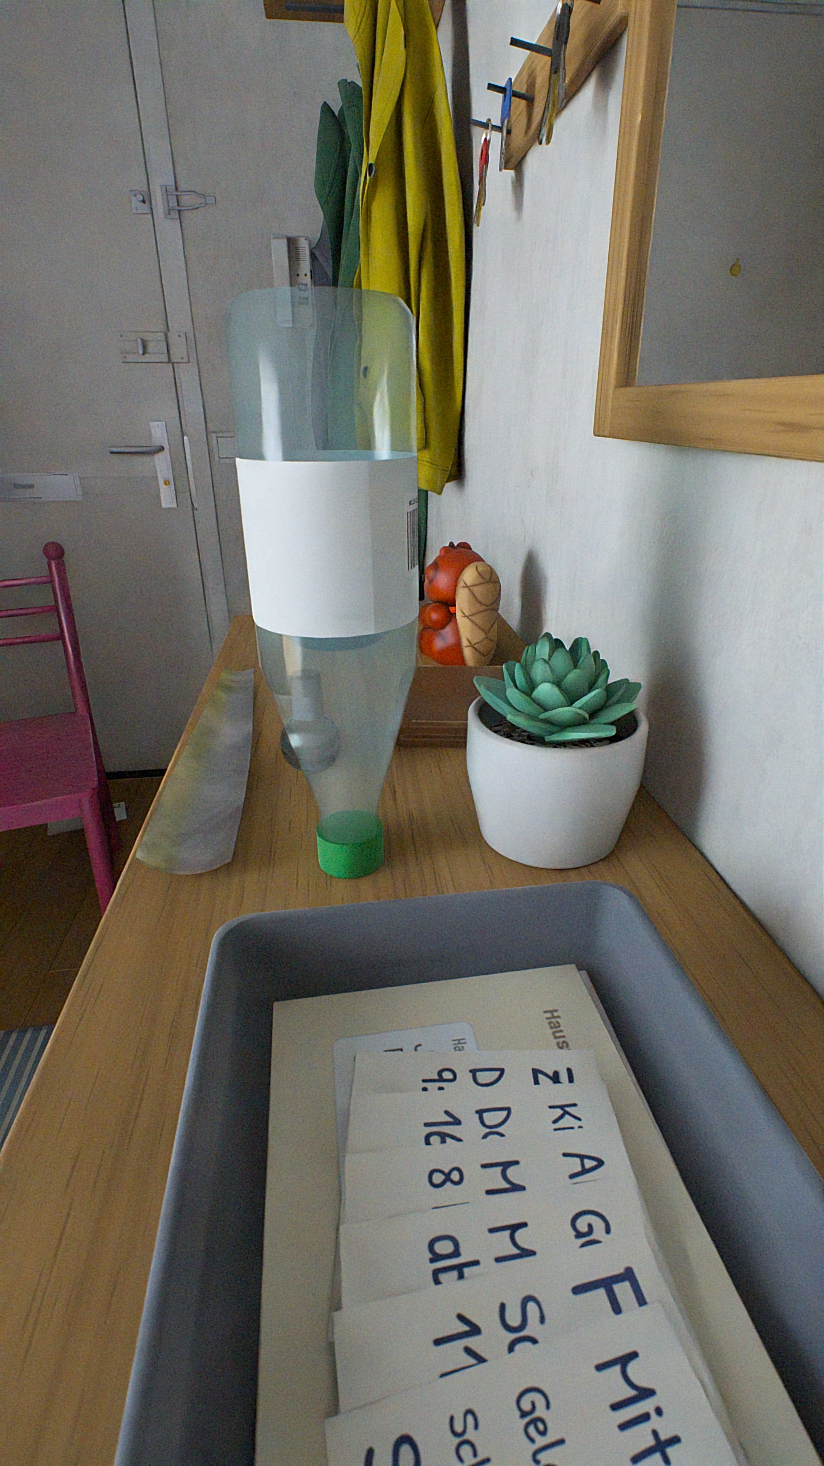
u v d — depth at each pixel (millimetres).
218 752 437
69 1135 209
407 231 785
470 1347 152
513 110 542
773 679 277
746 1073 186
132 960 274
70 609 1731
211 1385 152
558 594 539
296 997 251
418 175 734
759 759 289
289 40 1661
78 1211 189
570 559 507
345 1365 149
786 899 277
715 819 327
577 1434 139
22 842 2050
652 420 328
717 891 311
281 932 247
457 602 550
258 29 1646
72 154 1695
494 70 635
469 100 740
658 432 322
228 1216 183
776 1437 141
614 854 337
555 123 486
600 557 450
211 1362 155
